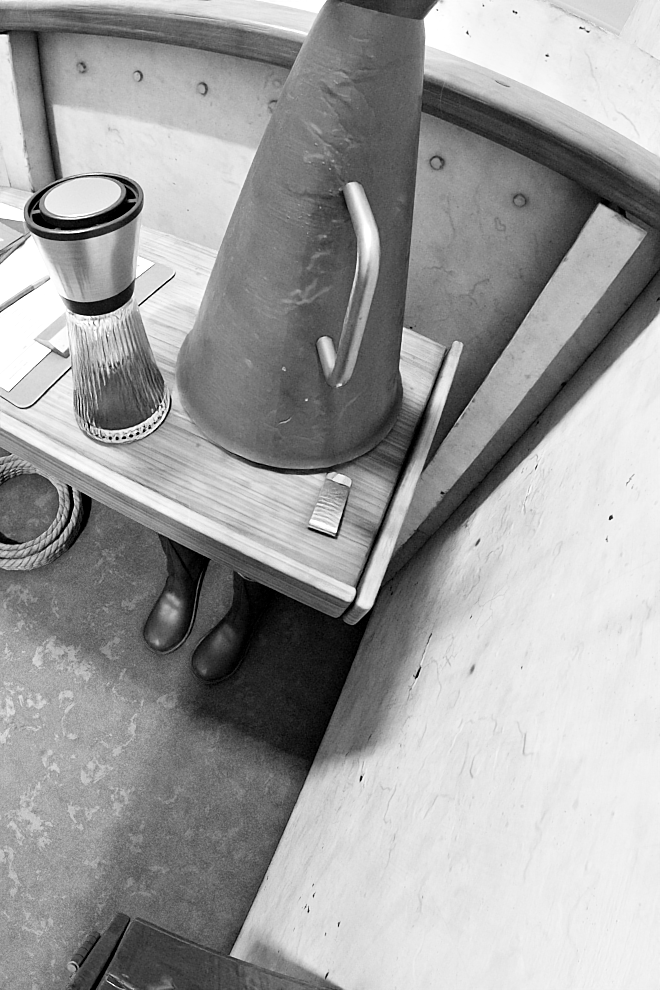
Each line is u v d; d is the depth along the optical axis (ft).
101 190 0.774
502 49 1.314
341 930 1.382
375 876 1.408
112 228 0.750
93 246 0.760
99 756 3.133
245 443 1.288
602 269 1.250
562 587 1.254
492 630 1.584
